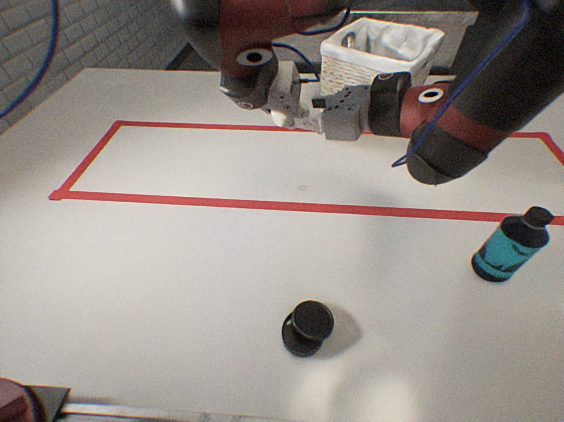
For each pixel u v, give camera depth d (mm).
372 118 512
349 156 812
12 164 805
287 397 438
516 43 251
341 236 631
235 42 348
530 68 253
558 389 442
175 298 543
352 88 580
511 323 506
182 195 720
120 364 471
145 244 624
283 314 520
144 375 460
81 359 477
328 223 655
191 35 339
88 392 447
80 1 1710
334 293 545
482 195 706
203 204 698
